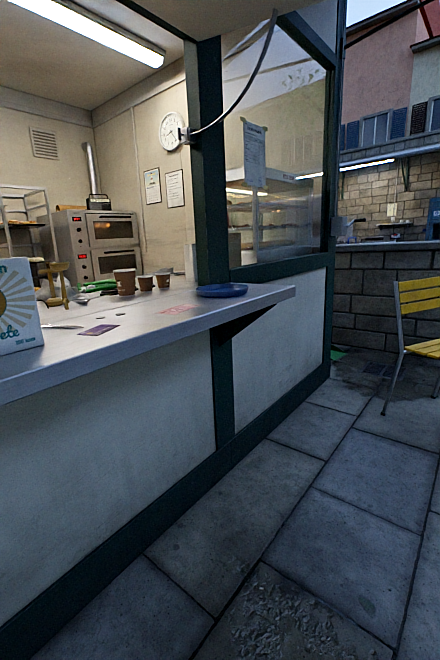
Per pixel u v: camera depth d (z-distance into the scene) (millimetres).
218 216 1233
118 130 3277
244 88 928
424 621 898
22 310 569
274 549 1135
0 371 485
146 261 3471
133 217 3328
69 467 902
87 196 3586
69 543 933
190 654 860
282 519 1255
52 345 603
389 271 2740
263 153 1457
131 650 876
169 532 1230
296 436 1773
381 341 2914
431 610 923
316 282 2073
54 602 906
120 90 3080
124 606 985
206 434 1377
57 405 852
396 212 8503
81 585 969
